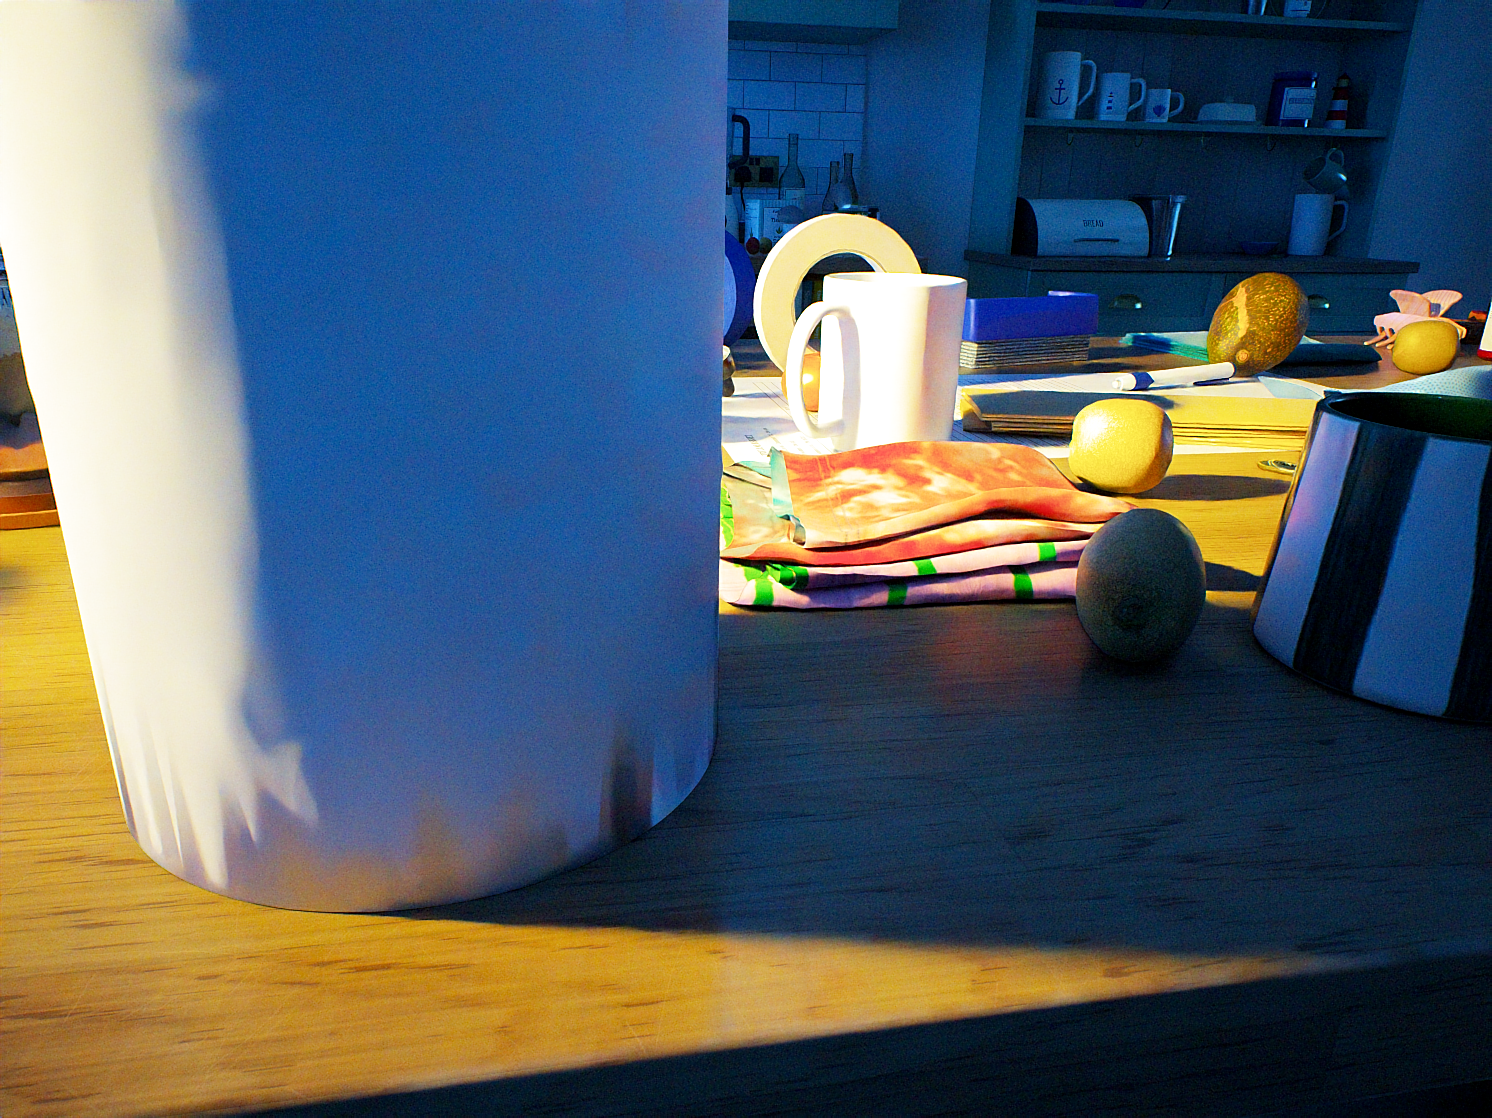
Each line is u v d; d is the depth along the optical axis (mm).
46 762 261
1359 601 301
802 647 336
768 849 232
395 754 198
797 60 2860
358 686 192
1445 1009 211
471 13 162
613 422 200
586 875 222
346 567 184
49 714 285
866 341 563
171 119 159
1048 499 387
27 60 164
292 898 209
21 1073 170
